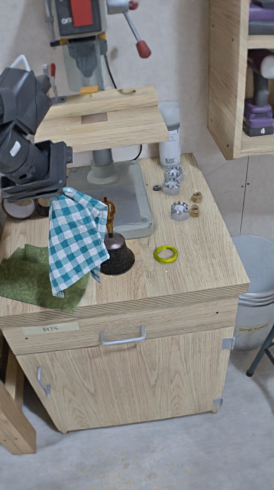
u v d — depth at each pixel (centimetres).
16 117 45.2
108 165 108.1
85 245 66.2
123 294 84.9
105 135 79.5
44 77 54.4
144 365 103.9
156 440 130.2
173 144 114.3
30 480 120.8
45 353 95.1
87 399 113.3
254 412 134.8
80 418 121.6
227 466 121.3
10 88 43.6
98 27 66.4
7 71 45.2
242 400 138.8
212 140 126.0
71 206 61.9
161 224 101.4
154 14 97.5
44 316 84.0
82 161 125.4
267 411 134.6
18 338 89.9
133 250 94.9
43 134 82.4
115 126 82.4
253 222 151.9
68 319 87.3
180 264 90.4
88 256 67.4
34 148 51.3
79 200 63.1
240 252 154.8
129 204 101.9
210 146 127.4
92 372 103.3
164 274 88.4
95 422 124.7
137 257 93.0
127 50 103.5
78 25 65.2
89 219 63.6
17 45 98.1
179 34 102.0
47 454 127.9
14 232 103.2
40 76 54.8
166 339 97.0
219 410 136.8
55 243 64.3
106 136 79.1
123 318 89.4
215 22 94.2
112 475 121.7
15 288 87.3
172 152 115.9
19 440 118.8
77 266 66.8
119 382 108.5
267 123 102.4
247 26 77.8
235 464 121.5
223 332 98.3
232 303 90.8
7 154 46.2
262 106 100.4
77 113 87.7
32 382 103.7
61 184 53.5
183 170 119.9
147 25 99.4
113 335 93.2
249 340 149.1
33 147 51.1
